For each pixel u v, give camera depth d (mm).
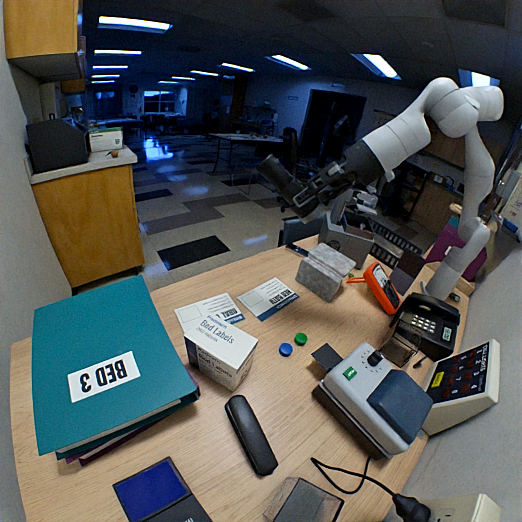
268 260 748
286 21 2008
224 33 2666
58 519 140
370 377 346
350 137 8305
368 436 301
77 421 208
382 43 1937
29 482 159
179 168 3913
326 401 374
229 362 333
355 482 273
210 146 6198
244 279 656
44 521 128
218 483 257
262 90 6441
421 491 220
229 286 623
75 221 1037
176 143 6220
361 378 343
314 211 404
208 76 7444
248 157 5441
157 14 1833
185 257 1852
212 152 5449
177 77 7881
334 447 326
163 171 3675
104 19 1724
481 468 160
